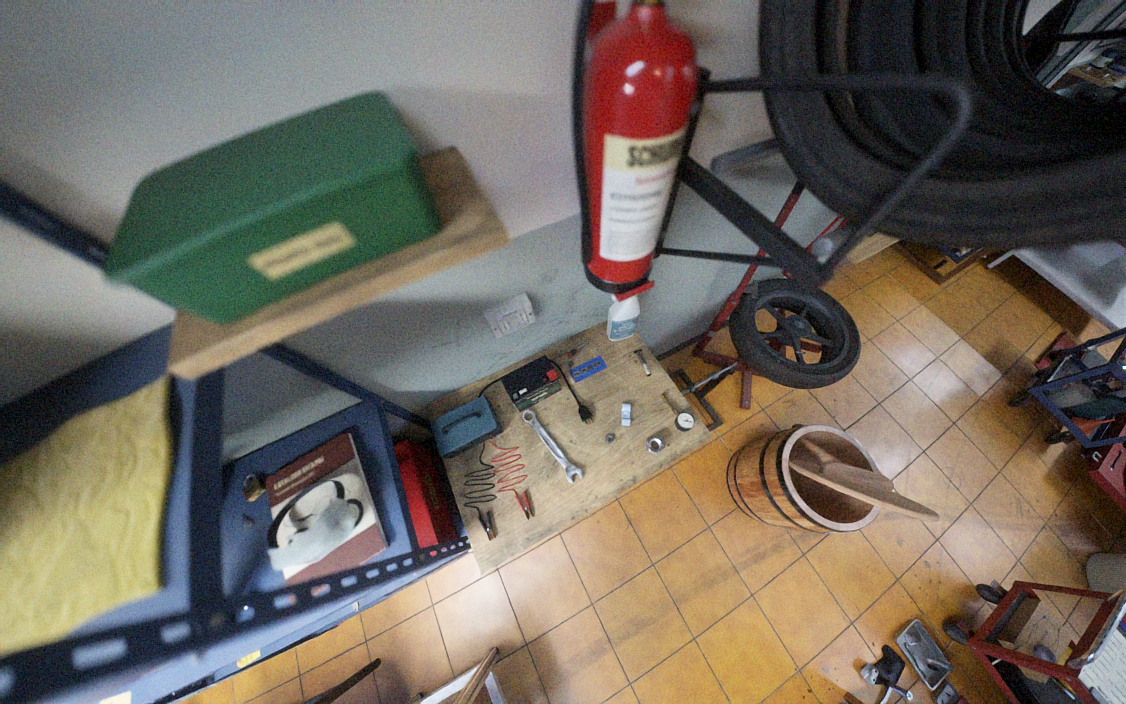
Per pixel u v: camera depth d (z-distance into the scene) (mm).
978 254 1730
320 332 511
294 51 247
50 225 234
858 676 1094
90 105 201
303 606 315
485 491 773
